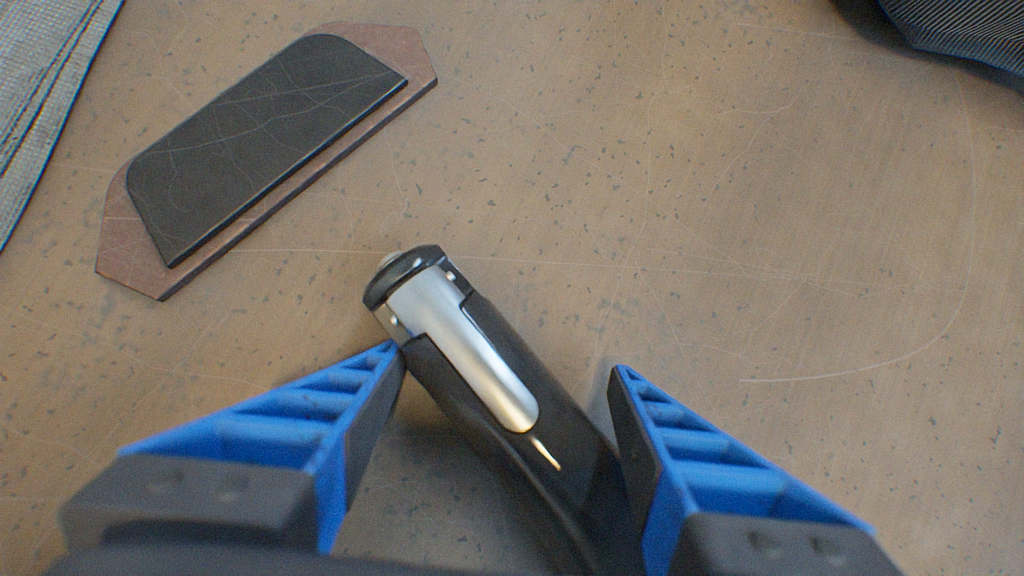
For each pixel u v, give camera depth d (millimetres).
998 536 168
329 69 169
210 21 178
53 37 166
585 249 174
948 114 198
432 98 180
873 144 193
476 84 183
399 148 175
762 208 183
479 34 186
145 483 79
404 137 176
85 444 149
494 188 176
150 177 157
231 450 100
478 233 172
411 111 178
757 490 101
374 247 168
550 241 174
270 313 161
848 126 193
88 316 156
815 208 185
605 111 185
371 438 119
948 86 201
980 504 170
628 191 180
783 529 85
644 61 191
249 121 163
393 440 157
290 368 158
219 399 155
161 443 89
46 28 166
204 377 156
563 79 186
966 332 181
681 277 176
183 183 157
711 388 169
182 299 159
